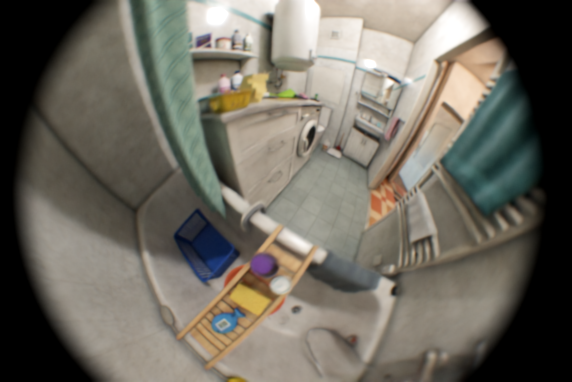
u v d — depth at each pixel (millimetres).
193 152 239
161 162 447
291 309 424
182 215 678
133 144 206
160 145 389
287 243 377
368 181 1441
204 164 301
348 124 1604
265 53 488
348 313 261
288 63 517
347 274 278
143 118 196
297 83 1146
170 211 576
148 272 158
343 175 1493
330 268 305
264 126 480
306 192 1248
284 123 598
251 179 626
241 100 296
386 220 613
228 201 475
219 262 599
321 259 335
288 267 310
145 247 226
